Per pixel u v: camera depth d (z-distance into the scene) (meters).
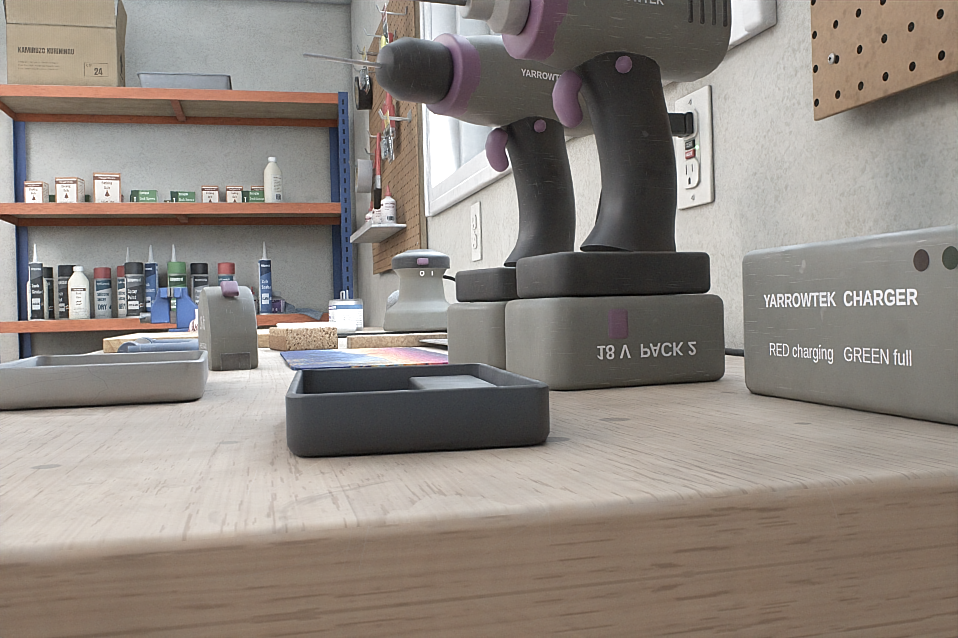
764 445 0.278
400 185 2.564
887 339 0.334
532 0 0.486
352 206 3.925
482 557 0.197
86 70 3.269
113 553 0.179
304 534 0.188
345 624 0.190
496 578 0.198
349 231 3.454
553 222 0.678
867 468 0.235
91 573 0.178
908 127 0.605
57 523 0.196
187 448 0.304
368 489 0.226
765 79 0.774
